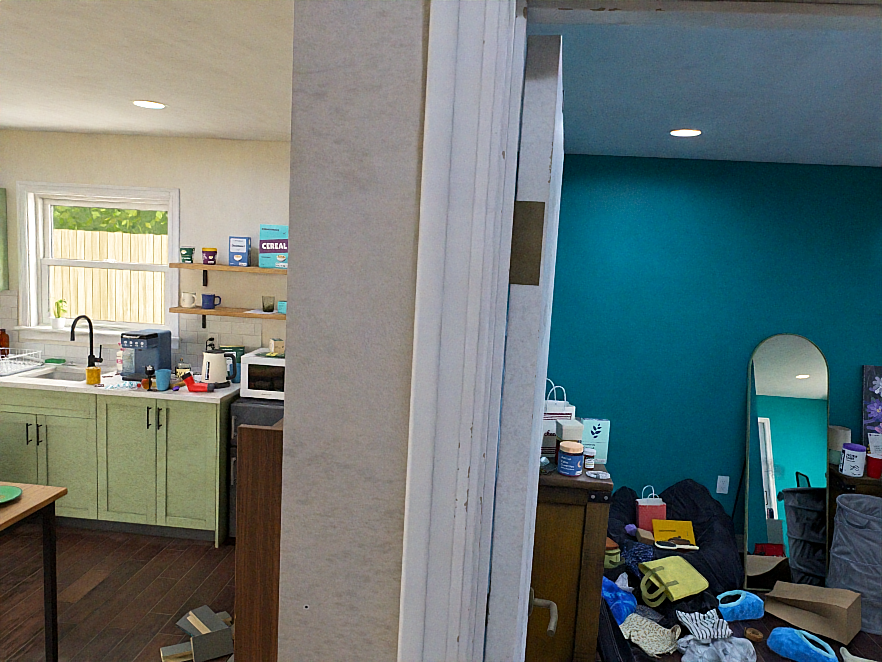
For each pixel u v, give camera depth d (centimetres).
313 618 62.3
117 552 367.2
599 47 193.8
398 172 56.4
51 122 385.5
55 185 424.3
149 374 369.8
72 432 379.7
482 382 56.9
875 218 383.0
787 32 173.1
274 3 172.7
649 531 376.2
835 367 395.4
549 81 66.9
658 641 308.1
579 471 224.5
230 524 383.9
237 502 129.4
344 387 59.2
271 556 130.2
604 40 187.4
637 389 407.9
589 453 232.0
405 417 59.1
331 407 59.6
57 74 265.3
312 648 62.7
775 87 226.0
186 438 373.7
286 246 402.8
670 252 395.9
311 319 58.7
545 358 120.1
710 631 307.6
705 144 339.8
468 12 53.3
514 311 70.3
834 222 385.3
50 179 425.7
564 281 403.8
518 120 59.6
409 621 59.7
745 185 387.3
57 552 363.4
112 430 377.3
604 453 240.3
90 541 378.5
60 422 378.8
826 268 388.9
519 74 59.1
